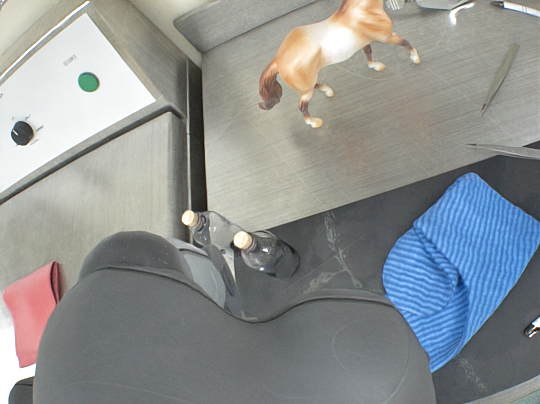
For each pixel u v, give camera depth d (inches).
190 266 3.84
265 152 22.71
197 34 26.42
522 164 16.24
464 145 17.92
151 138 24.86
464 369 14.68
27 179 29.86
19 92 24.03
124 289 2.75
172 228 21.98
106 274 2.87
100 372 2.16
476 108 18.18
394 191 18.63
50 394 2.12
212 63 27.16
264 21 26.13
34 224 28.02
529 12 17.91
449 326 15.41
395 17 21.95
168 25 26.16
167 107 25.17
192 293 2.94
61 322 2.59
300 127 22.25
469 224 15.95
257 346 2.75
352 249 18.61
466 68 19.04
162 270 3.08
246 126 23.93
